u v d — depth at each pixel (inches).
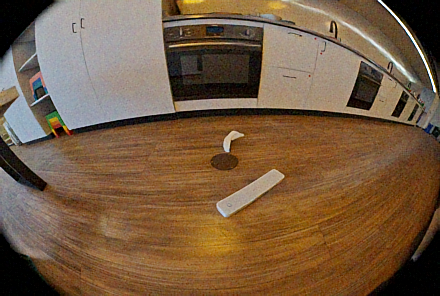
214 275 8.89
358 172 20.40
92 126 37.68
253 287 7.06
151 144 30.42
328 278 5.56
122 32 16.57
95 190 18.21
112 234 12.03
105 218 14.02
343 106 39.65
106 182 20.15
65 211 12.67
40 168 20.26
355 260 6.24
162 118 40.42
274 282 7.28
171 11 20.31
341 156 25.24
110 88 27.62
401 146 27.26
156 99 33.09
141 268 8.59
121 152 27.90
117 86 27.76
